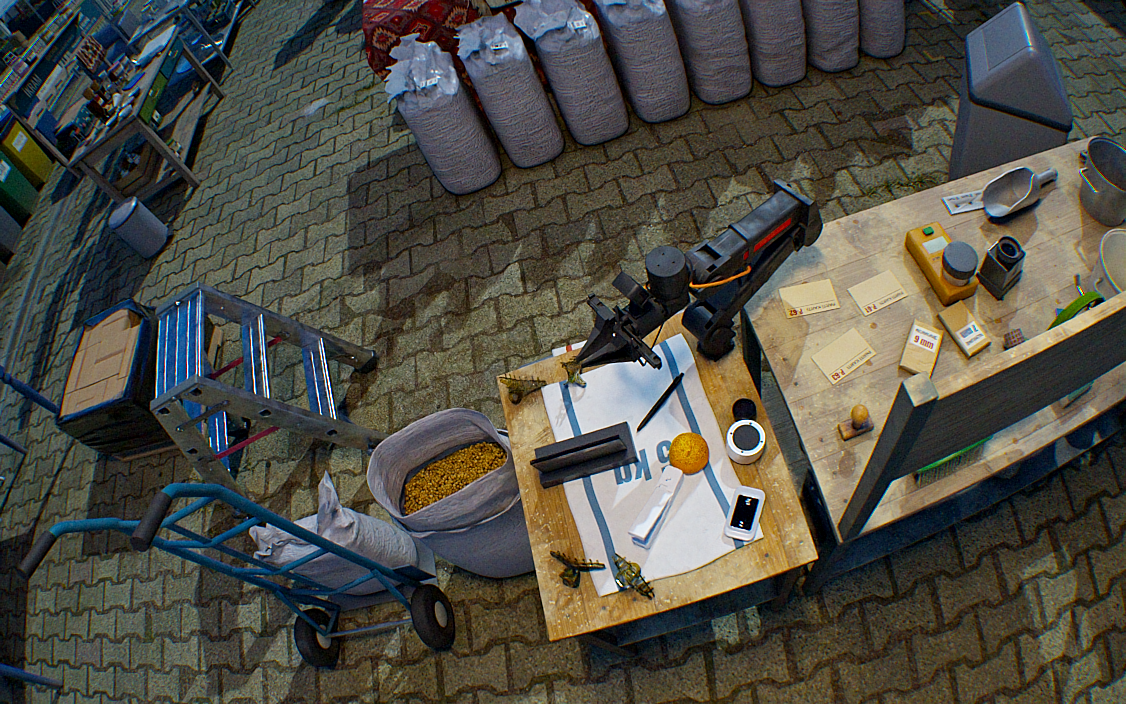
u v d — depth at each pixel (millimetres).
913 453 623
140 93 3429
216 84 4434
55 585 2656
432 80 2343
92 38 3666
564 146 2758
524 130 2544
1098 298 494
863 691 1368
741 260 1007
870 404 999
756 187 2287
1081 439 1209
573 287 2365
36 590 2698
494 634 1848
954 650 1303
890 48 2285
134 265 3738
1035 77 1174
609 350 978
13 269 4886
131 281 3650
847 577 1544
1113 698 953
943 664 1299
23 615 2652
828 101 2362
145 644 2279
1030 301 936
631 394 1230
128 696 2182
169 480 2665
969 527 1445
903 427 535
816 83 2435
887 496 915
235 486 2183
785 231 1026
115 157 4962
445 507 1407
